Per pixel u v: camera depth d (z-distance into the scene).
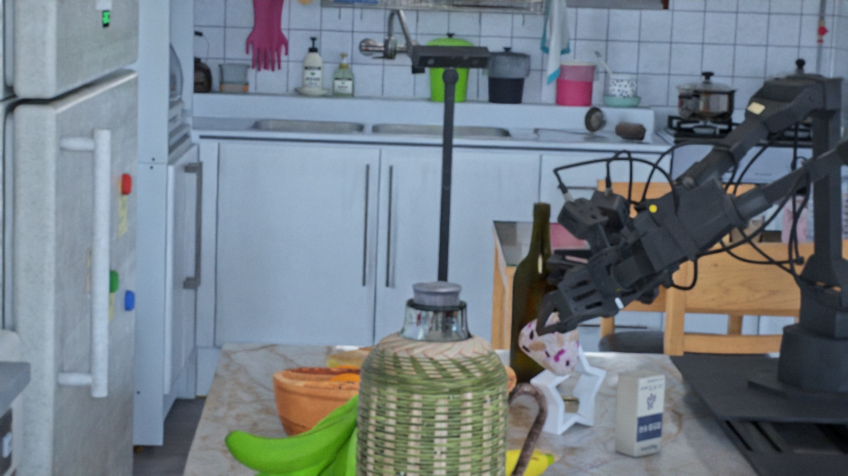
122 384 3.007
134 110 3.033
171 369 5.355
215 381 2.858
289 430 2.501
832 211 2.697
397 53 6.344
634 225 2.580
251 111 6.310
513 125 6.322
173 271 5.316
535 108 6.314
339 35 6.424
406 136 5.889
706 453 2.548
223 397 2.760
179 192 5.394
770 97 2.682
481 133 6.282
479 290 5.946
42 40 2.332
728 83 6.456
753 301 4.047
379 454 1.934
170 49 5.793
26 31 2.330
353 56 6.435
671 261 2.235
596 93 6.458
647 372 2.532
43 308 2.381
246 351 3.075
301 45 6.428
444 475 1.916
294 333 5.963
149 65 5.209
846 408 2.635
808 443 2.623
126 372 3.047
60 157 2.394
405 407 1.912
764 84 2.692
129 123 2.983
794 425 2.721
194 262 5.852
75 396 2.571
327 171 5.888
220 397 2.759
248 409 2.694
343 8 6.411
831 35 6.435
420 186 5.897
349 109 6.311
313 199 5.901
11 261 2.384
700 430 2.670
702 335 4.068
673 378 2.992
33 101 2.399
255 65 6.349
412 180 5.894
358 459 1.968
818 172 2.173
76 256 2.537
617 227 2.497
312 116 6.313
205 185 5.896
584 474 2.422
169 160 5.302
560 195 5.904
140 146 5.241
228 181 5.891
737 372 2.835
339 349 3.115
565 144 5.870
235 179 5.890
